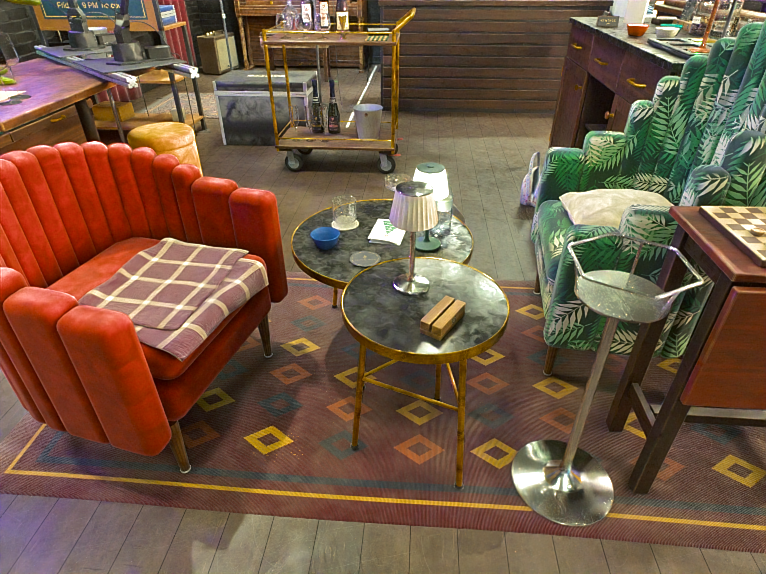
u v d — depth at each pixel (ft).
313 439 4.876
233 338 4.731
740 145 3.710
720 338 3.146
